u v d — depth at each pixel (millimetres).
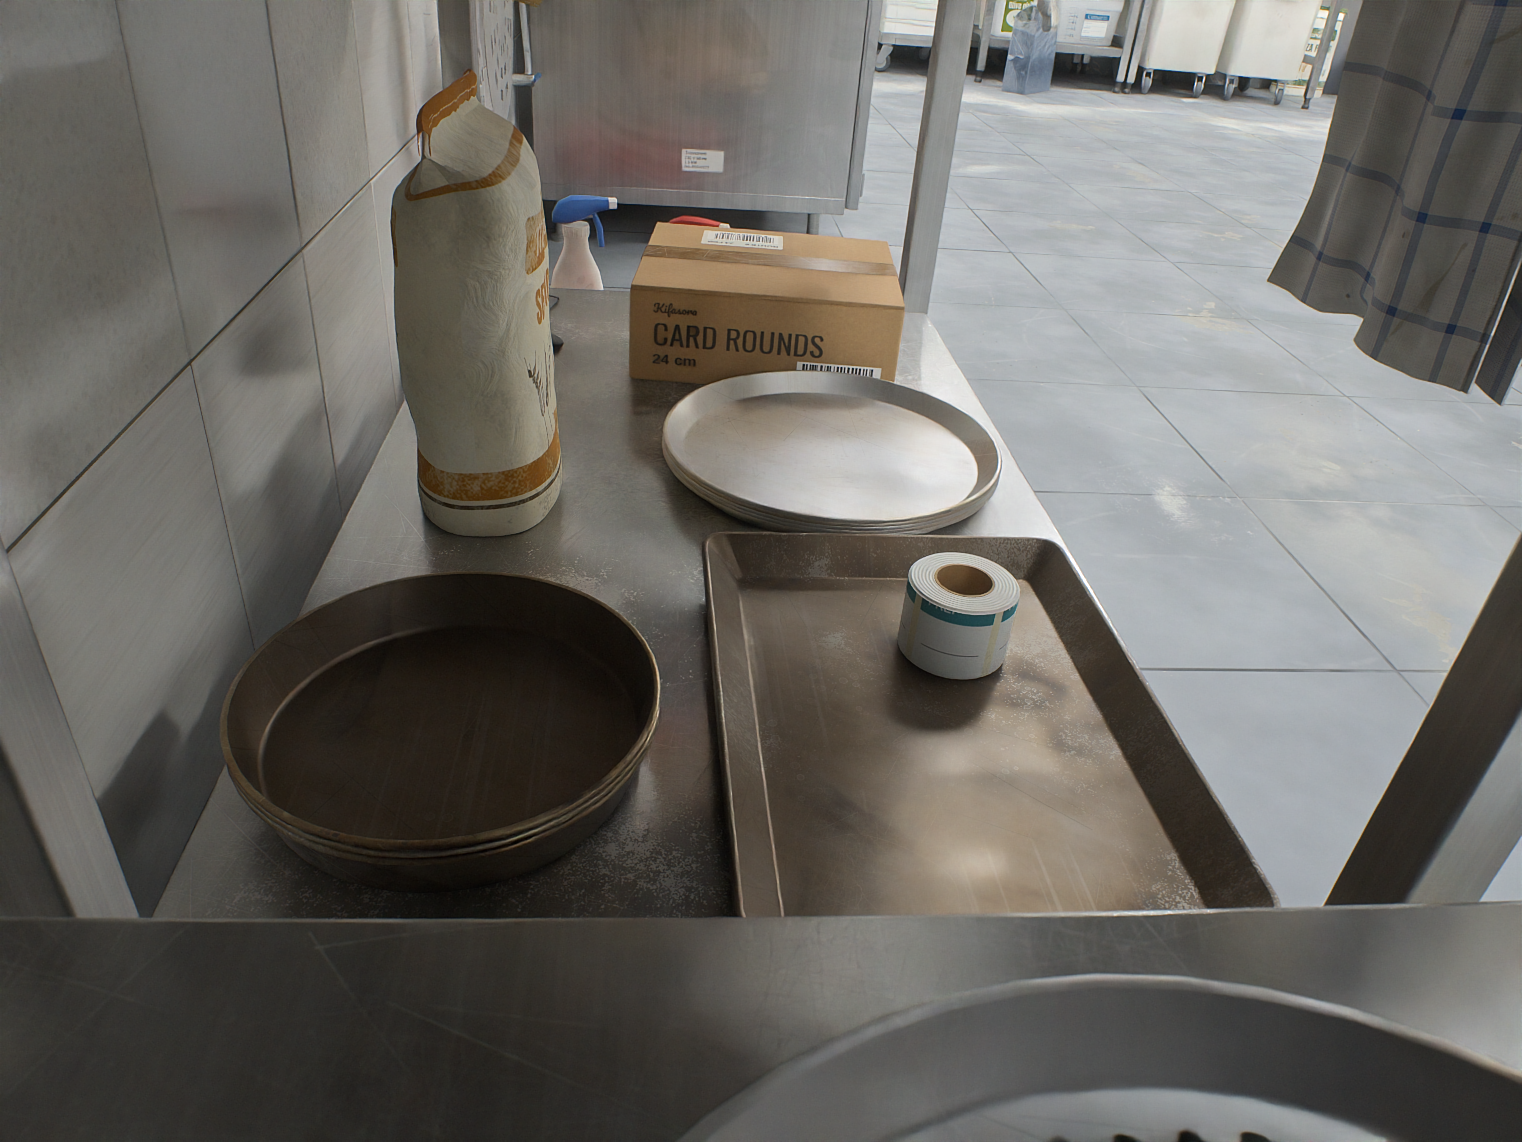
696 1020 254
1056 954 277
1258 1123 230
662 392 1181
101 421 583
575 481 994
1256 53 5165
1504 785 427
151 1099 227
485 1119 229
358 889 584
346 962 260
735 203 2339
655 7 2116
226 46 736
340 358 1035
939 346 1366
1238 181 3565
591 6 2107
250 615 815
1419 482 1647
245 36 769
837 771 674
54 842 397
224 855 596
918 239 1415
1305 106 5289
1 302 488
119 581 608
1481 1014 269
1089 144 3929
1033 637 813
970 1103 229
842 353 1179
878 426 1104
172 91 655
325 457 996
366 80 1097
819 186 2331
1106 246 2702
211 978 253
